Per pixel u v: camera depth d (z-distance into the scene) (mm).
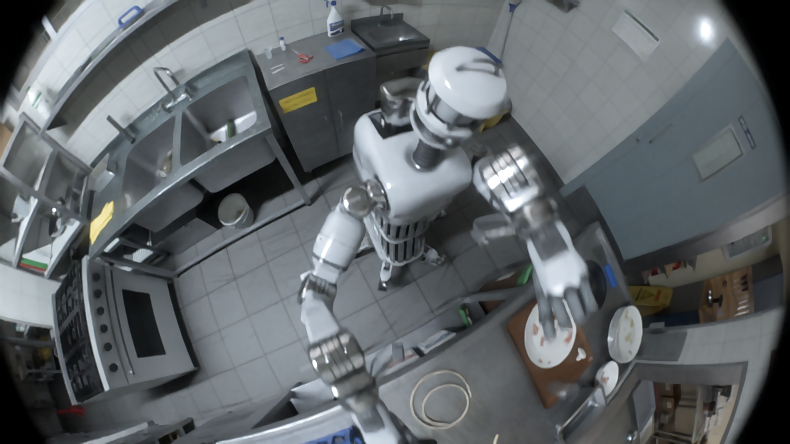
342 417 559
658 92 645
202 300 1403
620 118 1031
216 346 1311
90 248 601
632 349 590
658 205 955
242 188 1706
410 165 610
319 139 1430
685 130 556
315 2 894
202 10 578
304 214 1671
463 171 635
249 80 961
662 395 1008
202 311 1378
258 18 816
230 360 1294
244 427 705
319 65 976
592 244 792
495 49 1720
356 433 530
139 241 1222
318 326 361
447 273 1606
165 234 1237
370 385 288
